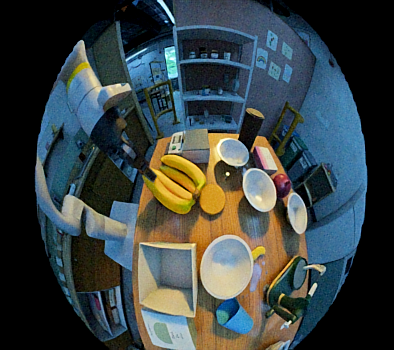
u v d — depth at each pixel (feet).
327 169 1.493
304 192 3.737
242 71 2.692
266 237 0.650
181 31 1.002
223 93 3.203
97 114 0.193
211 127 3.860
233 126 3.938
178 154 0.938
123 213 1.169
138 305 0.327
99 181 1.915
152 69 5.999
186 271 0.562
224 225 0.747
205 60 1.780
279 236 0.627
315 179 2.738
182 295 0.388
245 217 0.768
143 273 0.344
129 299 1.522
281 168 1.045
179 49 1.983
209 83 3.317
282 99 3.197
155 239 0.686
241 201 0.848
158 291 0.381
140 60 8.363
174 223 0.765
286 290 0.265
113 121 0.290
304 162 2.974
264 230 0.685
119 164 3.152
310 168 2.746
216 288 0.407
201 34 1.299
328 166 1.404
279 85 2.632
